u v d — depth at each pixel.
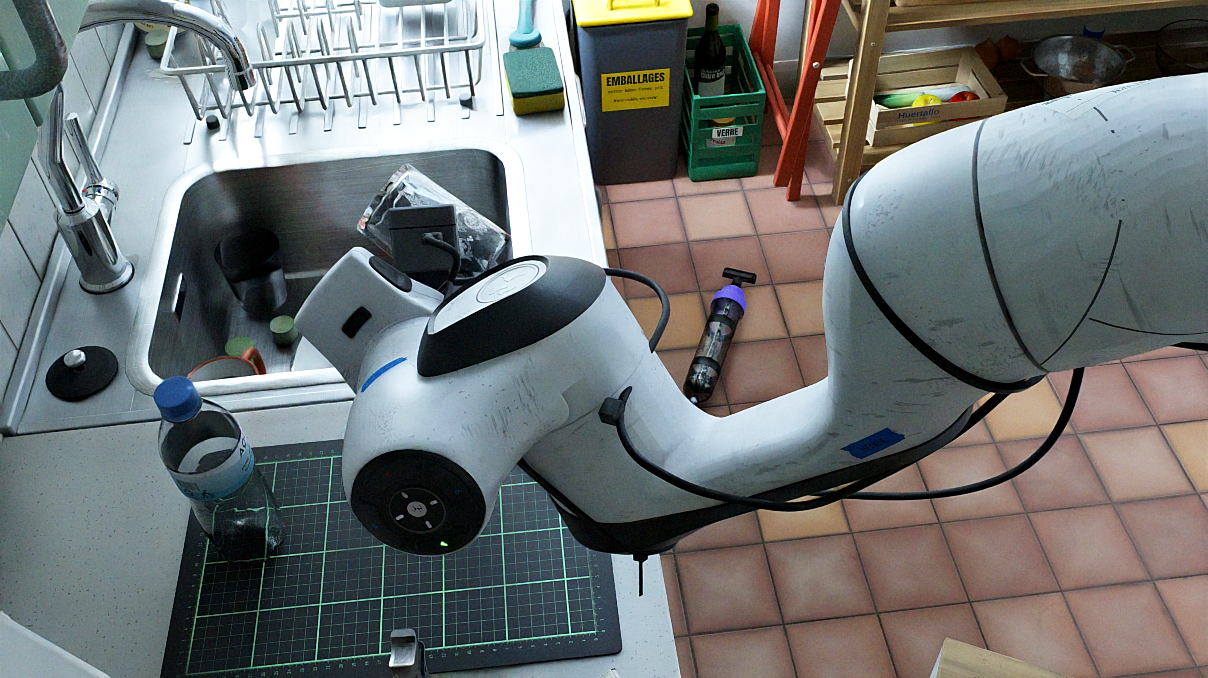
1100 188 0.406
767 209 2.615
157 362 1.149
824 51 2.314
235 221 1.373
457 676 0.875
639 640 0.892
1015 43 2.769
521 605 0.912
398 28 1.525
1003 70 2.775
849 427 0.525
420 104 1.407
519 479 0.998
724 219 2.595
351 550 0.952
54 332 1.150
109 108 1.390
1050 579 1.934
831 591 1.928
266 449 1.028
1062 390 2.220
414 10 1.560
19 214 1.146
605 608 0.908
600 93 2.486
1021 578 1.936
